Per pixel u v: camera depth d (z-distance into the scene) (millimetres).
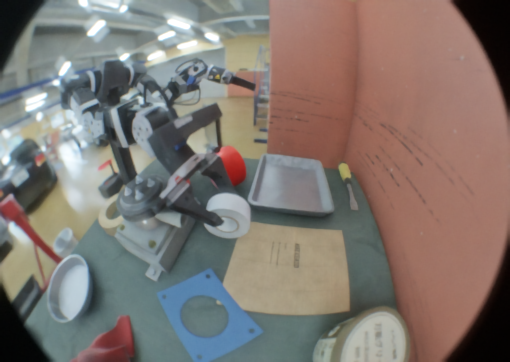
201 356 104
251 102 6471
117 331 92
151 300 167
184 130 173
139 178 243
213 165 278
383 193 298
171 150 217
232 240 290
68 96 169
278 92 537
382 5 113
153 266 217
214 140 2052
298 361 96
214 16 3704
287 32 386
